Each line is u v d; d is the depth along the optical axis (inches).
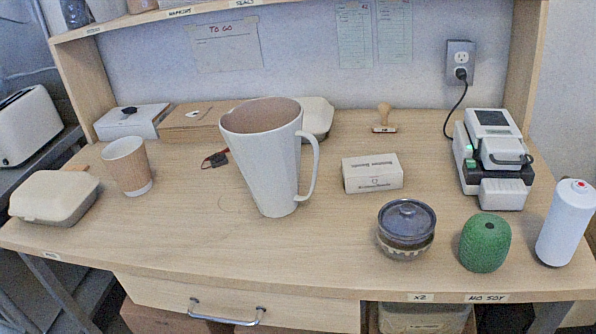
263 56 37.90
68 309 35.37
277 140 21.64
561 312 20.45
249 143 21.55
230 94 41.40
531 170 23.48
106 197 31.29
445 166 28.95
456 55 32.09
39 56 42.41
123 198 30.82
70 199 27.48
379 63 35.99
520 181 23.19
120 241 26.16
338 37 35.10
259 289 22.45
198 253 24.36
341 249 23.20
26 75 43.99
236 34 36.80
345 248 23.23
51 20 39.07
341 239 23.93
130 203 30.07
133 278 25.62
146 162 30.49
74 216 27.87
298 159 24.39
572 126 34.92
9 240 27.59
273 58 37.84
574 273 18.47
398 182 27.02
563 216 16.82
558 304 20.02
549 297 18.35
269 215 26.40
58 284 34.19
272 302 23.50
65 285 49.72
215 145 36.42
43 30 39.03
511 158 22.95
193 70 40.35
